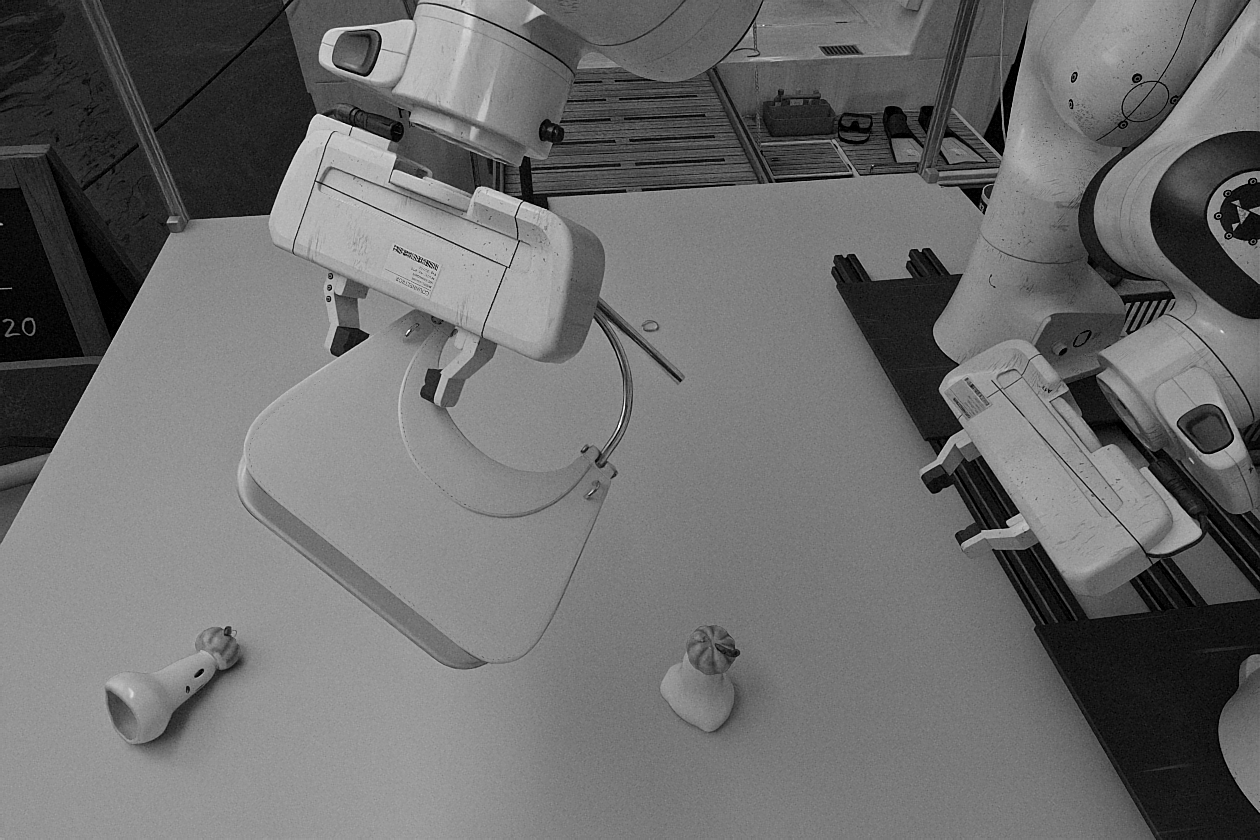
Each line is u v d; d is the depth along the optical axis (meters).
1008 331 0.900
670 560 0.787
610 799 0.622
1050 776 0.636
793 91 4.365
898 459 0.888
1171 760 0.609
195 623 0.735
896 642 0.722
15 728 0.664
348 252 0.461
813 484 0.860
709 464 0.881
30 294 1.420
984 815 0.614
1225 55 0.570
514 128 0.421
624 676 0.697
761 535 0.810
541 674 0.698
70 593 0.759
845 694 0.685
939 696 0.684
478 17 0.403
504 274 0.428
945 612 0.745
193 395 0.963
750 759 0.644
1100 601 0.754
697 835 0.603
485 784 0.630
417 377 0.474
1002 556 0.778
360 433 0.440
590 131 3.607
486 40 0.404
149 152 1.176
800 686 0.690
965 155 4.049
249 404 0.951
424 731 0.661
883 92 4.425
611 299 1.110
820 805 0.619
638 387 0.975
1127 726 0.628
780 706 0.677
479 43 0.404
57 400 1.311
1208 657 0.671
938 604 0.751
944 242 1.221
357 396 0.449
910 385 0.922
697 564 0.783
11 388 1.289
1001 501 0.804
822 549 0.797
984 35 4.284
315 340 1.041
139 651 0.714
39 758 0.646
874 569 0.780
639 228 1.250
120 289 1.594
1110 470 0.538
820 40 4.462
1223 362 0.513
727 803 0.620
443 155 4.384
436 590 0.428
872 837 0.602
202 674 0.672
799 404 0.953
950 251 1.202
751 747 0.651
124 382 0.980
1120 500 0.527
